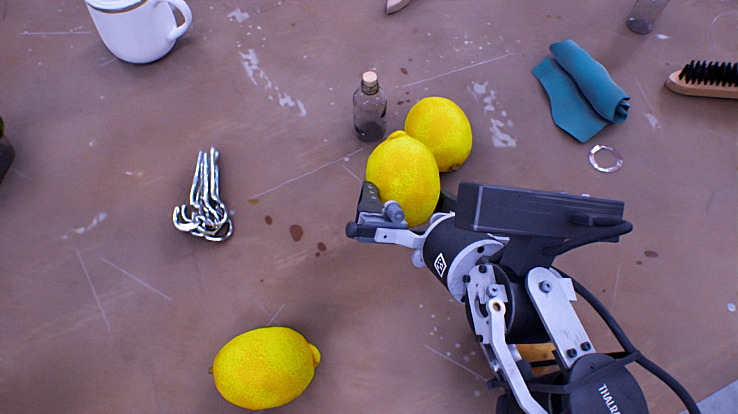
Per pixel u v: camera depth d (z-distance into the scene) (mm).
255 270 614
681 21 801
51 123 708
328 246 629
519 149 693
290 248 627
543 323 364
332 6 811
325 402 548
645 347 576
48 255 621
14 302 595
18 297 598
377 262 620
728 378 562
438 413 544
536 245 376
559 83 729
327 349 573
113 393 551
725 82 712
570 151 692
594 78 701
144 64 756
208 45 773
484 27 793
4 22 791
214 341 576
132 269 614
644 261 622
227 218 633
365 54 767
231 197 658
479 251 427
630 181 672
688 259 624
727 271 617
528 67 757
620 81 746
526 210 362
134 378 558
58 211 648
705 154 691
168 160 682
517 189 358
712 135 705
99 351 571
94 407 545
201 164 654
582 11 809
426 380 559
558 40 781
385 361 568
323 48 772
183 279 609
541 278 378
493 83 743
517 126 710
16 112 716
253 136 700
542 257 383
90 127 705
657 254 626
